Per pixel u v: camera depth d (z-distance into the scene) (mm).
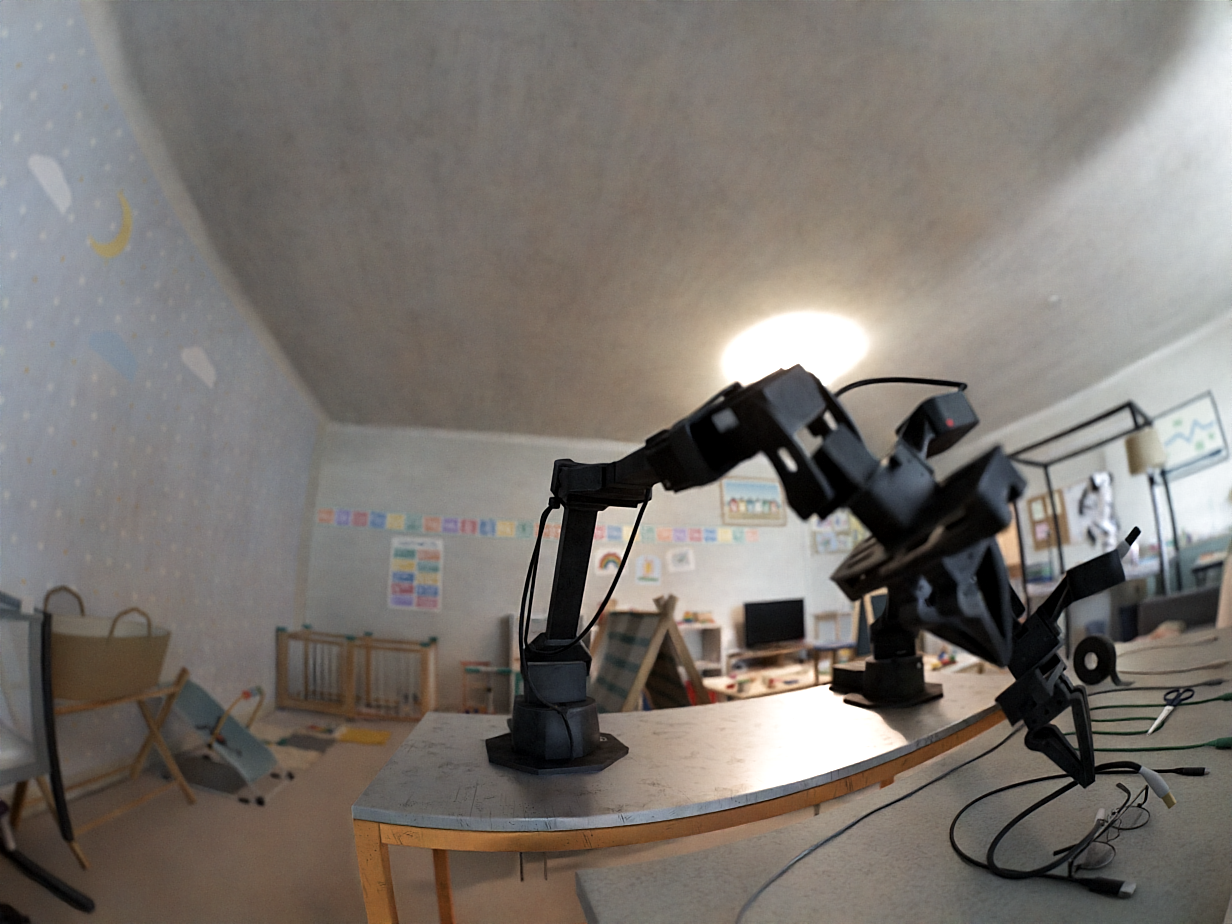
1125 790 120
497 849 350
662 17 899
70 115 470
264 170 1268
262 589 2532
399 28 869
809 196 1542
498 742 597
